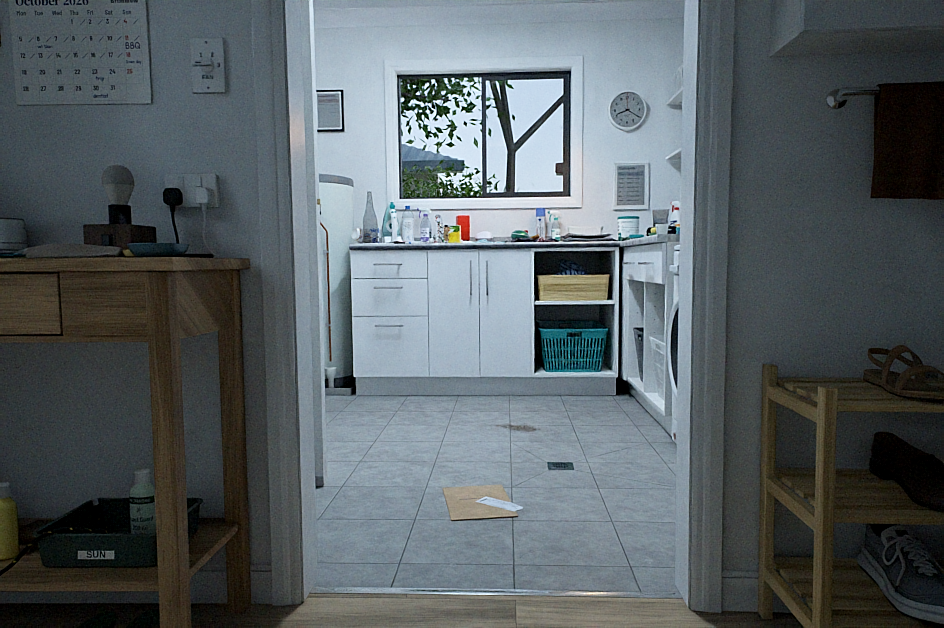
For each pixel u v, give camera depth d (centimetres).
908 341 146.1
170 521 121.6
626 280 378.4
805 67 142.4
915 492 127.1
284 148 147.9
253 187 150.0
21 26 148.9
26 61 149.5
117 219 139.8
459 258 385.9
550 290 390.4
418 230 453.3
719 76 141.6
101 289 119.2
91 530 133.4
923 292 145.1
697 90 143.7
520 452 277.8
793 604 132.7
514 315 387.1
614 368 388.5
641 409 356.5
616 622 147.1
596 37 437.7
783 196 144.8
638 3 428.7
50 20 148.5
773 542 146.7
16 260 117.2
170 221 151.5
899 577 128.1
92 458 156.9
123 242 137.1
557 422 329.1
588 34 437.8
